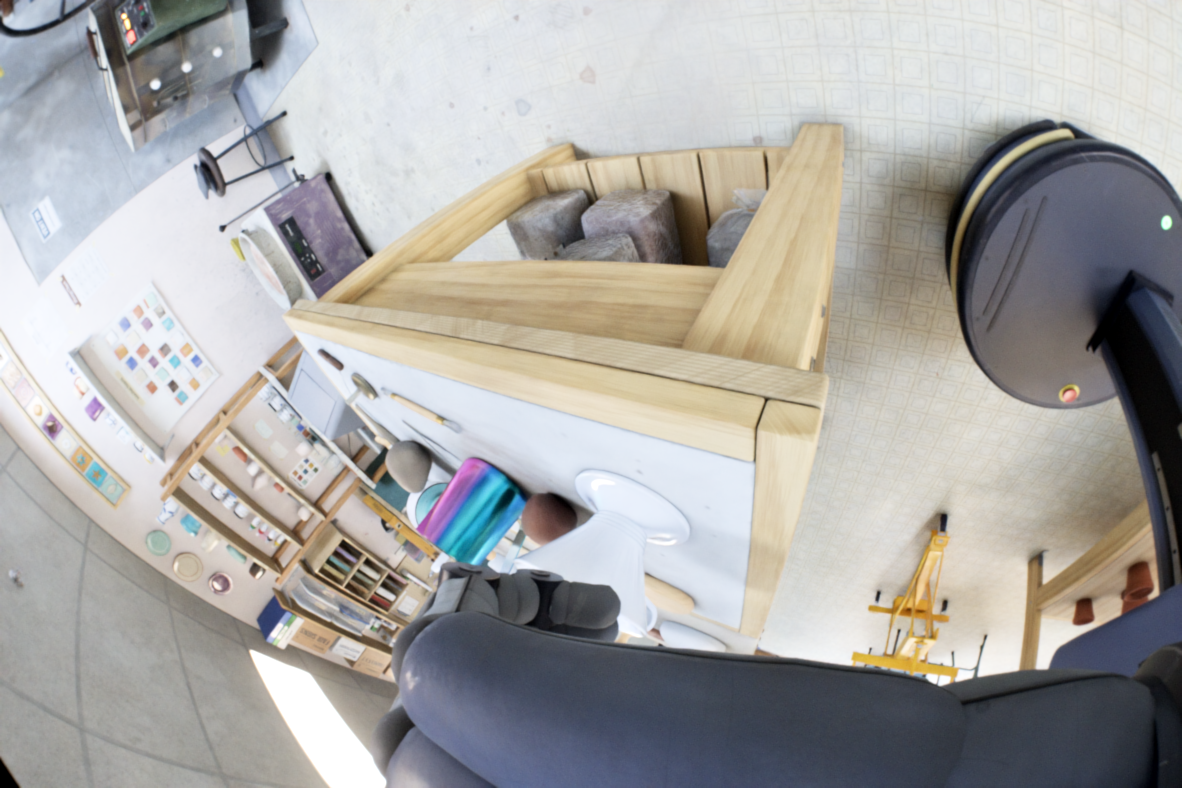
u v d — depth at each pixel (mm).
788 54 599
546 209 799
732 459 216
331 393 1549
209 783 522
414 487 566
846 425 1196
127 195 1054
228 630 1626
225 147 1480
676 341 322
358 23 932
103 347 1107
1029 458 829
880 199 708
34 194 533
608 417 250
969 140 507
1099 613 645
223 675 1200
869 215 747
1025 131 368
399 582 2891
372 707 2255
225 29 771
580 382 248
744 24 594
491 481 434
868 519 1450
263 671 1573
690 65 714
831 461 1345
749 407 200
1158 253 215
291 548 2262
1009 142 402
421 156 1293
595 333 358
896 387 997
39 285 693
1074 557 868
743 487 228
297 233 1567
